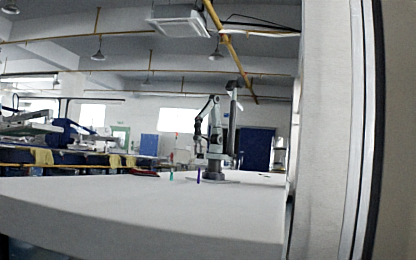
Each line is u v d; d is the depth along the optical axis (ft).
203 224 2.840
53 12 25.358
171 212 3.271
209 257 2.395
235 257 2.355
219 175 8.267
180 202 4.062
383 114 2.875
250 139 42.718
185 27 19.881
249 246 2.342
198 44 32.297
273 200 5.102
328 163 7.243
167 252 2.466
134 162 26.092
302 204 7.291
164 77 47.778
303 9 8.160
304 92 7.487
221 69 34.976
